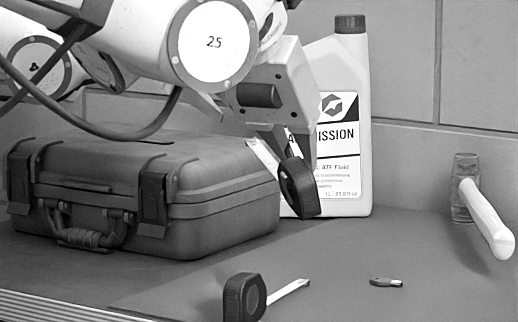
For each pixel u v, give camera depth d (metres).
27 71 1.594
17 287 1.584
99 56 1.181
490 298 1.558
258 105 1.353
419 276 1.640
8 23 1.595
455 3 1.890
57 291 1.572
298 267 1.670
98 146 1.779
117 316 1.499
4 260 1.693
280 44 1.325
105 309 1.510
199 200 1.673
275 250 1.744
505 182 1.906
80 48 1.203
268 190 1.795
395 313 1.501
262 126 1.406
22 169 1.771
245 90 1.350
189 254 1.693
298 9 2.013
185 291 1.568
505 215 1.916
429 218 1.916
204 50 1.097
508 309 1.519
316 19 2.002
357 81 1.866
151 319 1.479
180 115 2.154
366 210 1.902
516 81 1.868
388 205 2.004
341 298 1.551
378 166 1.999
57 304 1.540
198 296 1.551
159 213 1.674
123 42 1.078
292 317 1.483
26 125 2.317
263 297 1.470
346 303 1.533
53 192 1.763
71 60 1.593
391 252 1.742
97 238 1.724
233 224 1.752
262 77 1.338
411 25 1.929
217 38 1.101
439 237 1.817
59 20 1.050
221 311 1.499
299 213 1.420
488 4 1.866
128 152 1.742
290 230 1.856
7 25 1.595
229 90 1.370
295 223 1.893
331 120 1.880
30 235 1.813
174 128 2.164
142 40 1.080
